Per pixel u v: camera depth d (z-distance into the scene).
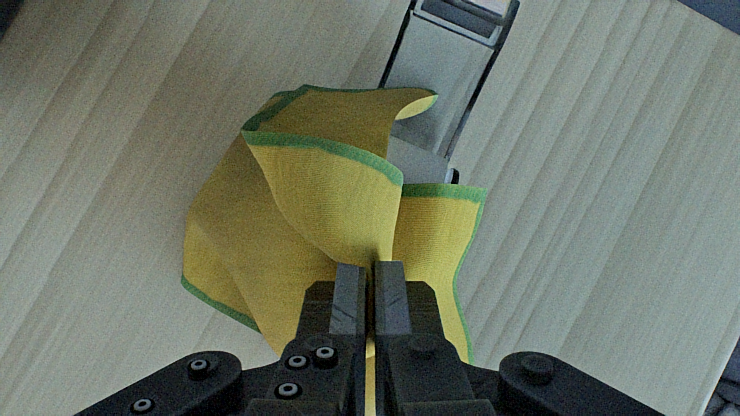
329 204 0.143
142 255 0.231
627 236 0.242
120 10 0.237
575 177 0.242
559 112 0.244
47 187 0.231
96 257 0.230
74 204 0.231
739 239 0.244
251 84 0.237
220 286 0.230
